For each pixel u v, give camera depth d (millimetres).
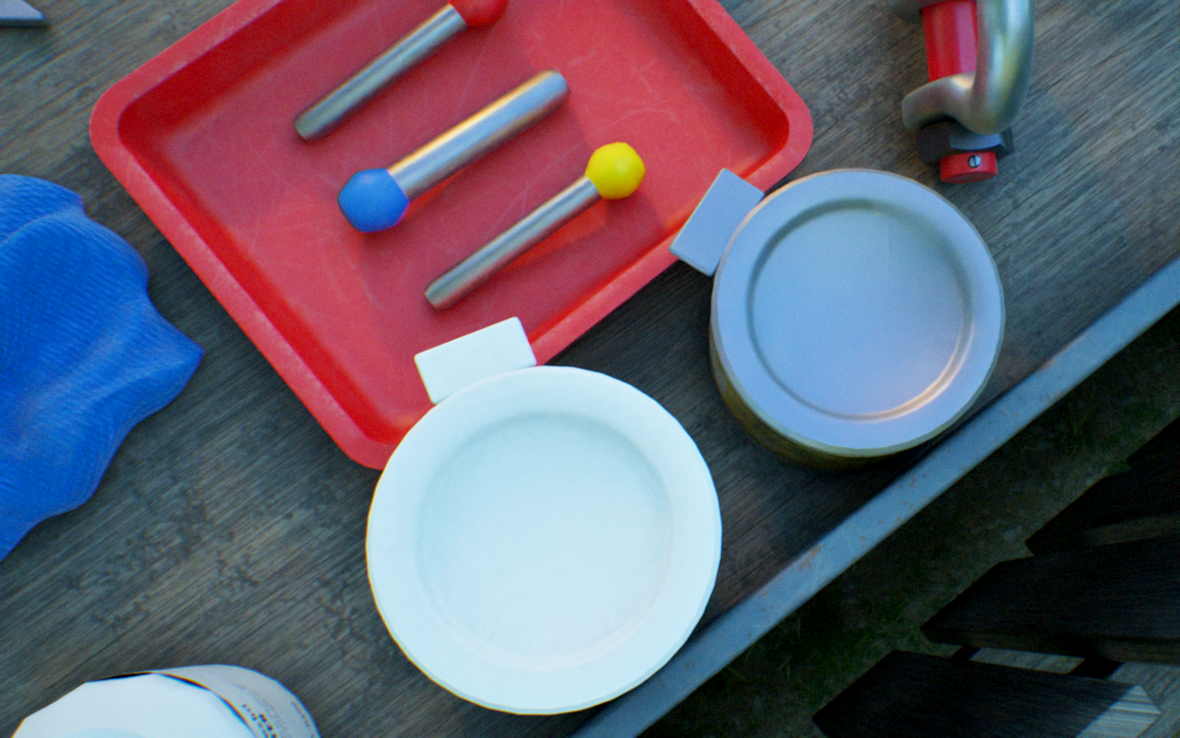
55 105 584
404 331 580
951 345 535
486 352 507
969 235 536
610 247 595
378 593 487
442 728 557
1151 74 637
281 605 559
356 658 559
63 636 549
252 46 579
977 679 867
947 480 535
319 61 596
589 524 506
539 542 503
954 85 564
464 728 558
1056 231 619
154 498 561
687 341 594
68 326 554
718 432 589
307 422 572
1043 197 622
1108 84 634
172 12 596
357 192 563
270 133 588
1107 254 620
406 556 490
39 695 545
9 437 541
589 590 502
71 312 553
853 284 536
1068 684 693
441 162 575
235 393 571
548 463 508
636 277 566
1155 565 796
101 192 580
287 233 582
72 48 589
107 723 445
